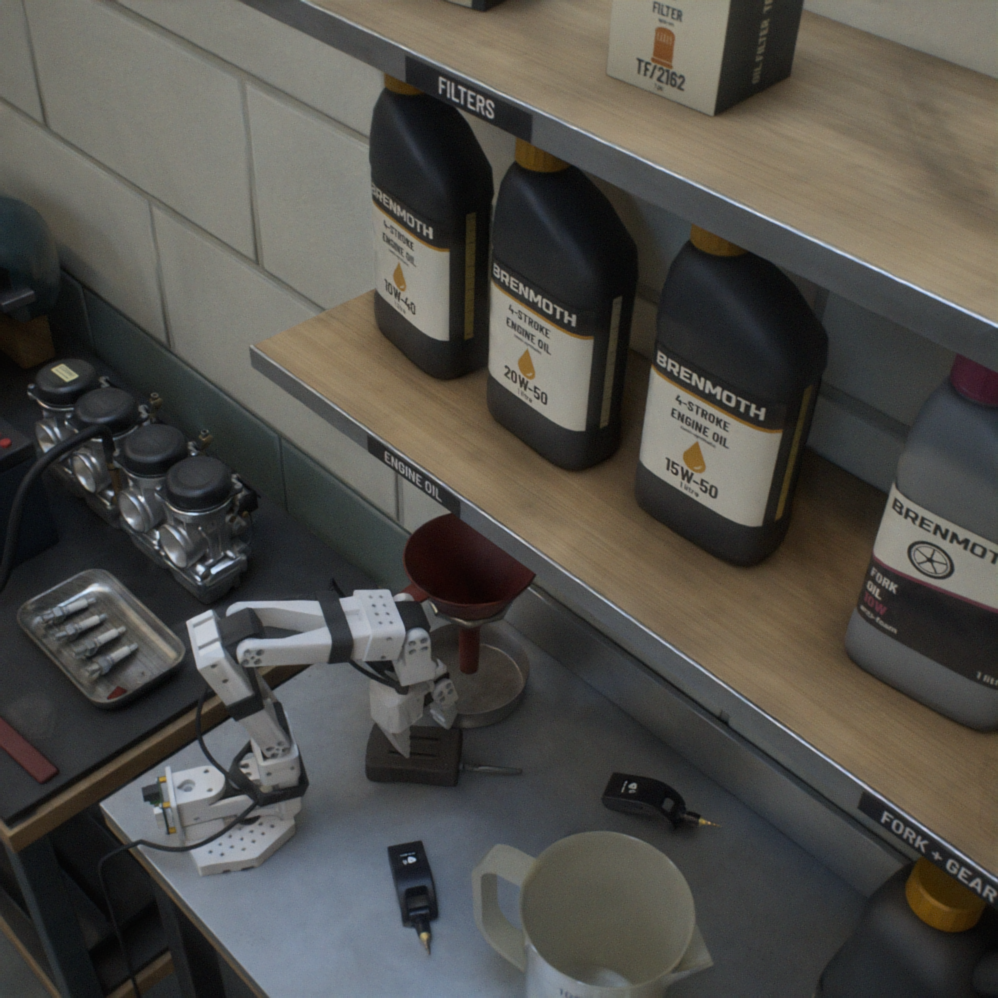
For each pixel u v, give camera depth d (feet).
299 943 3.564
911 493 2.304
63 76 5.149
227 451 5.634
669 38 2.204
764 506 2.691
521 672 4.294
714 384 2.584
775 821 3.870
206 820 3.684
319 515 5.258
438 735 4.022
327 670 4.294
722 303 2.478
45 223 5.448
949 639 2.407
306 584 4.992
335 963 3.523
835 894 3.725
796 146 2.148
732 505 2.714
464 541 4.044
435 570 4.006
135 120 4.881
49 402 5.029
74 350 6.086
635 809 3.865
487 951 3.562
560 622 4.233
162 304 5.446
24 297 5.283
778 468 2.638
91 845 5.548
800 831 3.802
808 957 3.576
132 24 4.579
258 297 4.812
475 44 2.421
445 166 2.936
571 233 2.682
